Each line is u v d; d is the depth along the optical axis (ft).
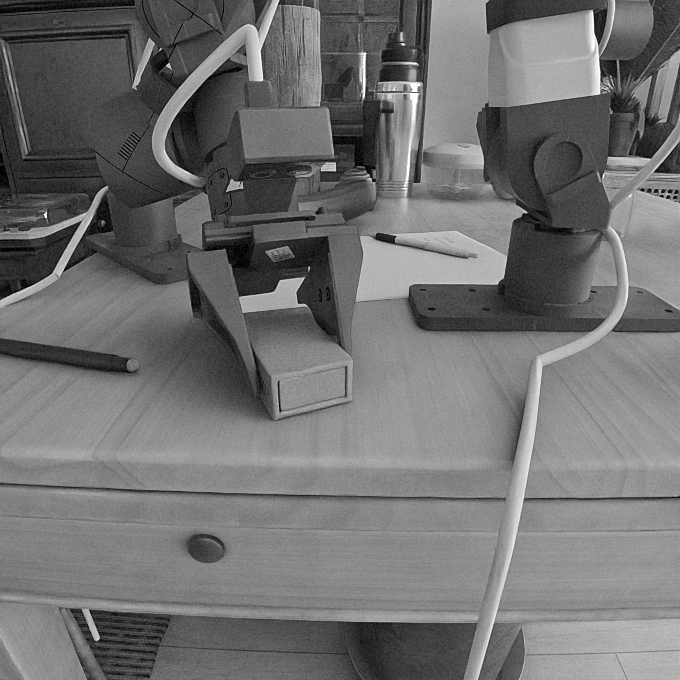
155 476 0.715
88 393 0.855
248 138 0.660
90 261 1.601
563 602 0.852
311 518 0.754
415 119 2.546
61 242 5.334
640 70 5.245
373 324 1.138
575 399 0.847
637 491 0.710
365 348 1.025
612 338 1.077
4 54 5.681
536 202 0.989
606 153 0.939
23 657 0.998
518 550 0.792
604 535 0.774
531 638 2.882
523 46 0.881
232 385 0.886
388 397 0.852
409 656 2.348
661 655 2.749
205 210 2.398
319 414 0.804
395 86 2.451
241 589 0.851
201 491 0.728
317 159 0.701
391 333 1.094
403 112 2.502
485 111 1.076
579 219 0.975
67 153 6.215
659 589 0.835
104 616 2.969
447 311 1.122
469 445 0.731
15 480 0.729
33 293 1.291
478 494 0.716
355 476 0.705
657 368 0.950
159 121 0.774
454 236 1.926
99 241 1.706
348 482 0.711
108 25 5.529
